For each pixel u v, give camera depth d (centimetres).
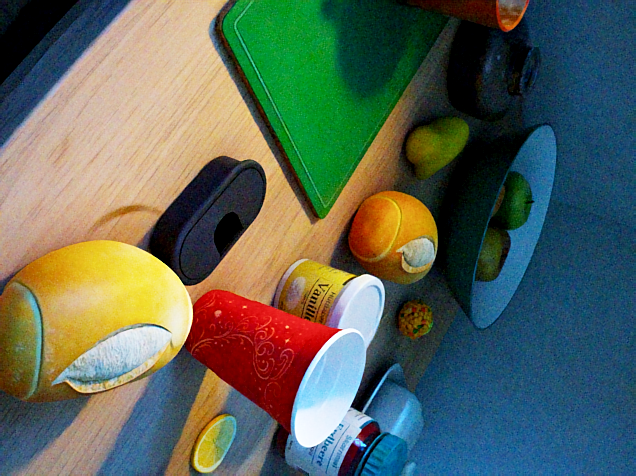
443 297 91.5
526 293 101.0
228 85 43.8
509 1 54.6
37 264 33.8
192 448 54.0
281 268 56.3
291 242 56.2
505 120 89.6
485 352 98.0
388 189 67.6
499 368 96.3
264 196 46.7
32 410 38.6
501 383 95.0
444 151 67.6
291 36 46.3
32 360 31.6
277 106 47.7
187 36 39.4
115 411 44.9
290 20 45.6
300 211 55.8
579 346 94.7
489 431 92.0
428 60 65.7
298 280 55.9
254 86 45.1
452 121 67.9
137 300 35.3
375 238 60.5
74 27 35.5
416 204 63.5
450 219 77.8
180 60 39.7
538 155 87.7
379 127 60.8
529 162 88.7
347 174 58.8
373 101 58.3
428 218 64.6
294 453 63.2
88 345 33.0
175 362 48.7
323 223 59.4
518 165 89.2
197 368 51.1
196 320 47.5
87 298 33.0
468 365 97.7
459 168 81.3
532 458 88.5
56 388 32.9
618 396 89.5
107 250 35.7
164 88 39.4
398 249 61.4
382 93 59.1
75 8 44.1
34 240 35.2
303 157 52.4
